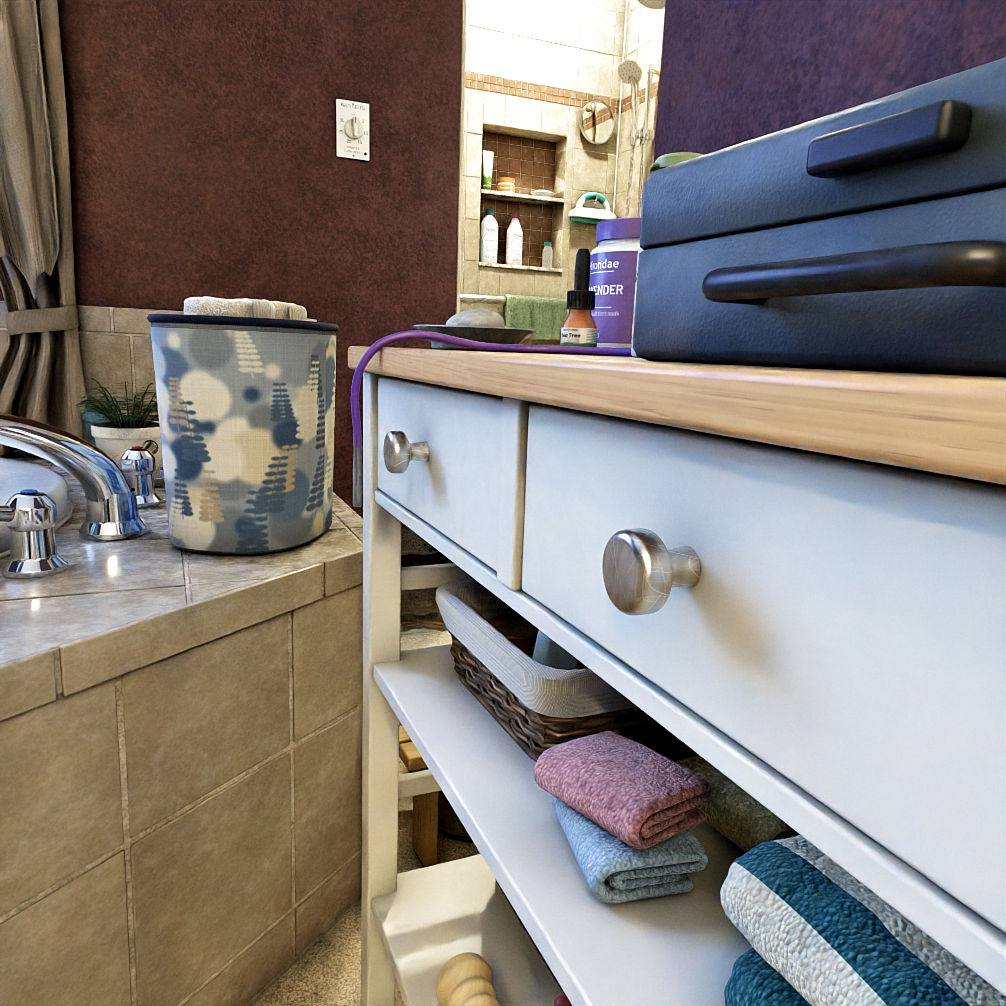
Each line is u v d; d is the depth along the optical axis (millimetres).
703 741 292
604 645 360
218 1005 848
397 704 699
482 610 778
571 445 380
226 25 1628
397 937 776
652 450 317
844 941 319
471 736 641
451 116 1840
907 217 239
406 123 1803
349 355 742
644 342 362
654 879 459
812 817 244
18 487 1028
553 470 399
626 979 402
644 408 289
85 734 667
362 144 1768
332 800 976
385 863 827
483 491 490
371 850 818
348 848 1018
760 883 358
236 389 862
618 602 289
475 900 830
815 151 255
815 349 273
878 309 249
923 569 206
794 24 704
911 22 598
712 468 283
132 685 701
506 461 444
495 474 471
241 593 793
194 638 749
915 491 207
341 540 1000
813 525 240
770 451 256
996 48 541
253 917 877
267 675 848
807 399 216
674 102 866
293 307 987
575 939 427
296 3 1671
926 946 312
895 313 244
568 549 388
